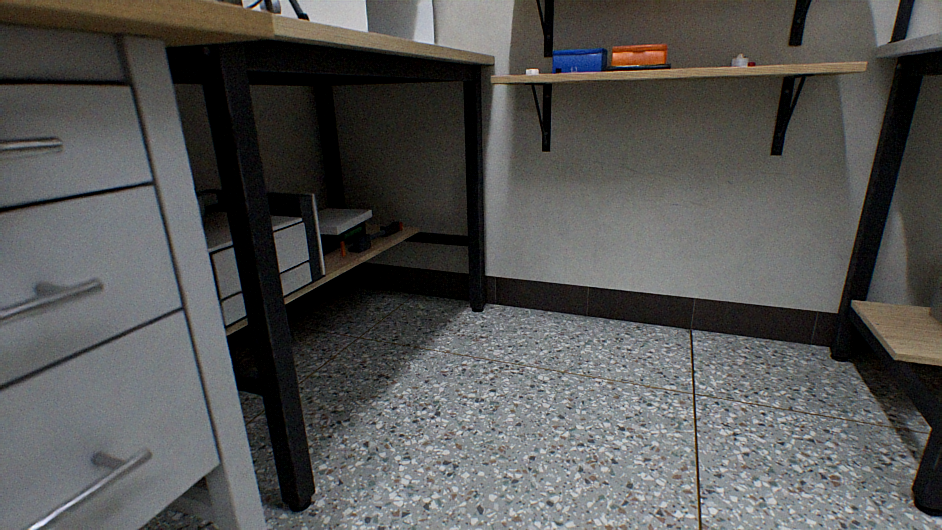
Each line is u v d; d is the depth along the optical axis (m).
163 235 0.490
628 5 1.247
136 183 0.461
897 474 0.892
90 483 0.448
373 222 1.723
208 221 1.053
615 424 1.044
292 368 0.776
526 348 1.365
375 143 1.623
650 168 1.350
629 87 1.305
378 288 1.806
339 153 1.634
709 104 1.253
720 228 1.335
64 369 0.419
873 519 0.801
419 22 1.382
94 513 0.454
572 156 1.413
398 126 1.574
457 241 1.551
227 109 0.622
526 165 1.468
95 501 0.454
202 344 0.545
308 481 0.841
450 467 0.934
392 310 1.629
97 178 0.429
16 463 0.394
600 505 0.840
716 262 1.366
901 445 0.964
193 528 0.814
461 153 1.528
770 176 1.256
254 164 0.666
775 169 1.247
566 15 1.304
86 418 0.440
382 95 1.560
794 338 1.358
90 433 0.444
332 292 1.792
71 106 0.405
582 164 1.410
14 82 0.522
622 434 1.013
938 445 0.773
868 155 1.171
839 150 1.188
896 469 0.904
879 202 1.126
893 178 1.103
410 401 1.140
